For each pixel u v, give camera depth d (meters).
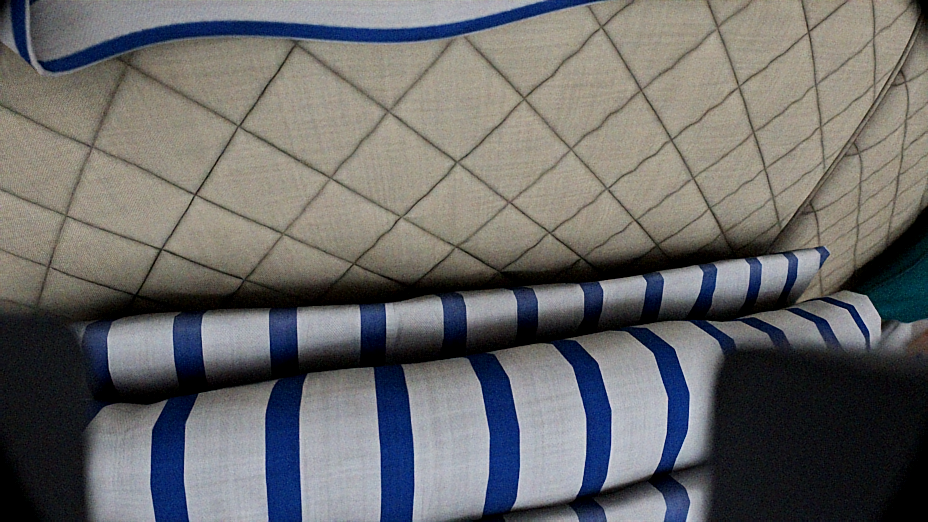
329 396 0.206
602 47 0.208
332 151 0.214
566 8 0.181
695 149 0.275
